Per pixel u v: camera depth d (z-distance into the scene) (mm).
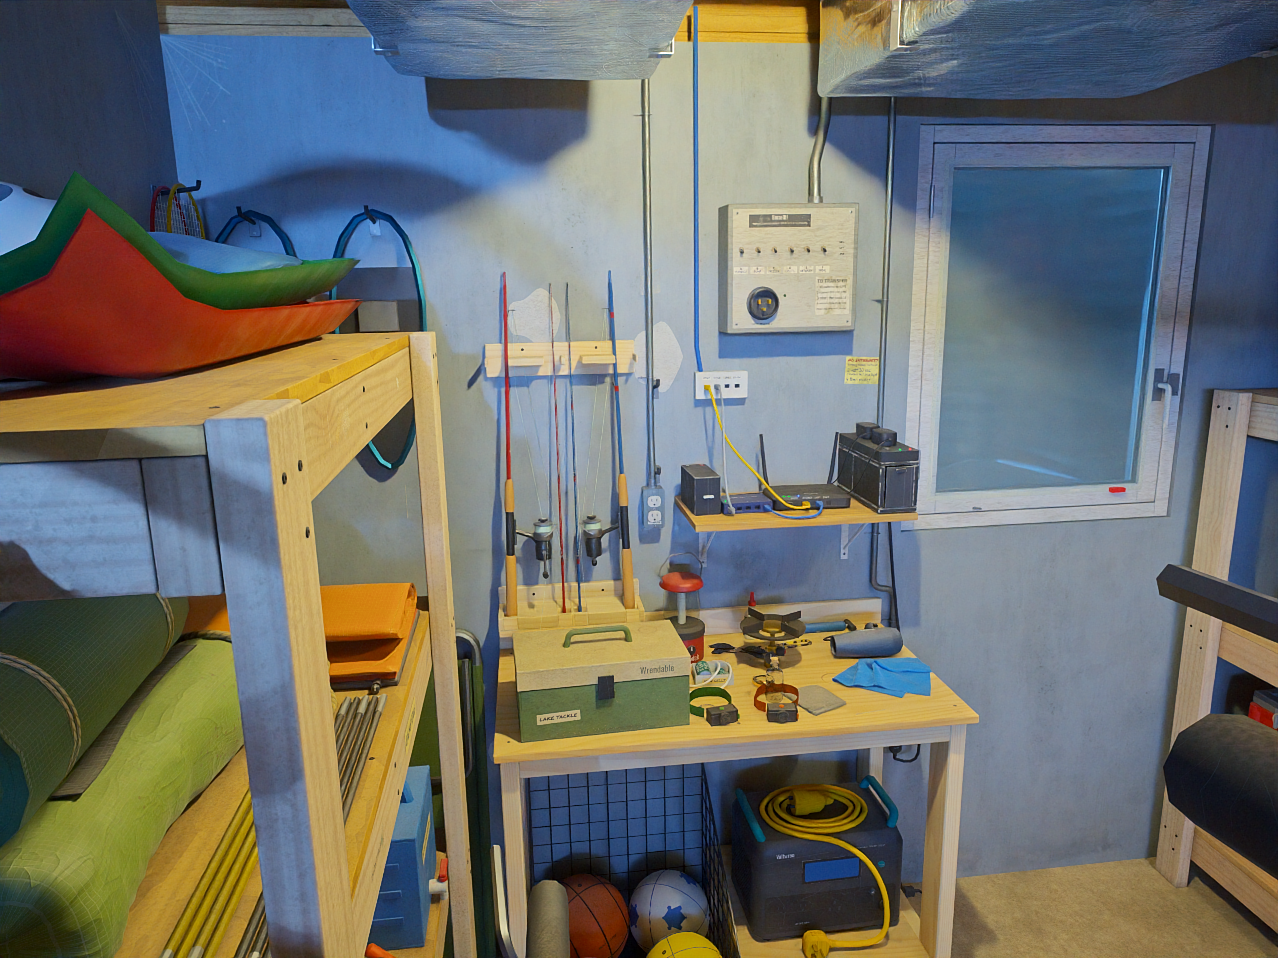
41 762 730
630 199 2088
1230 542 2335
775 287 2069
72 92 1503
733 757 1853
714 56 2044
